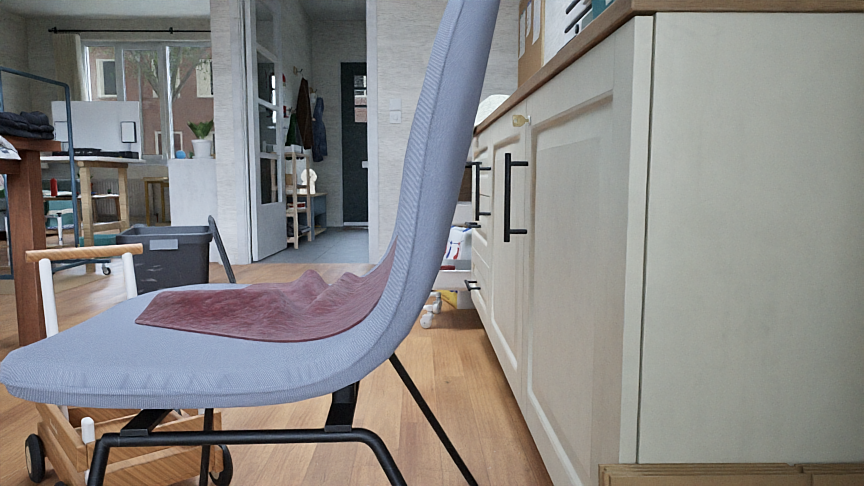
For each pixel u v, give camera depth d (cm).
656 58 59.2
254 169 454.1
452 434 151.2
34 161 225.6
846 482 61.1
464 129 55.0
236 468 133.5
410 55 436.0
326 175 801.2
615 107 64.8
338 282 83.4
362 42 783.2
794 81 59.7
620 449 63.8
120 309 77.6
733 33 59.1
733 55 59.3
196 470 115.8
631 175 60.6
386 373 198.5
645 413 63.2
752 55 59.3
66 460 114.1
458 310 293.3
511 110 137.6
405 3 432.0
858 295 62.1
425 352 222.5
